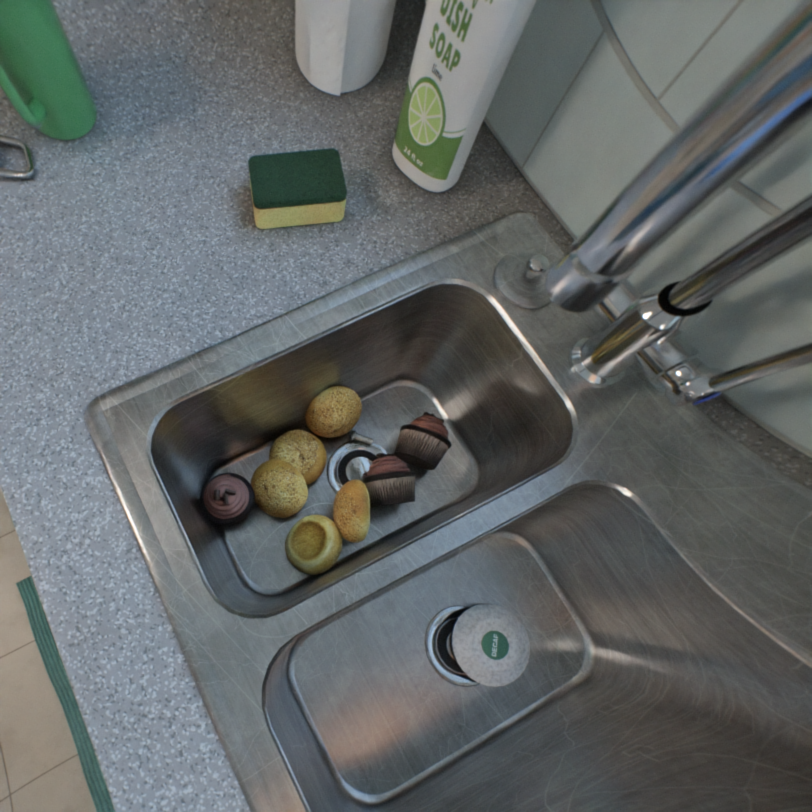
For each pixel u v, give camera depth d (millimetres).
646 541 385
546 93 429
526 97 444
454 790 427
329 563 478
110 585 355
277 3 520
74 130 469
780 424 385
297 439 530
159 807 315
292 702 456
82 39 503
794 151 341
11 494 375
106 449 381
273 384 449
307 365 449
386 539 533
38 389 400
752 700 375
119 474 375
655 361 346
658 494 374
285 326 415
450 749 477
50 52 431
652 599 407
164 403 395
